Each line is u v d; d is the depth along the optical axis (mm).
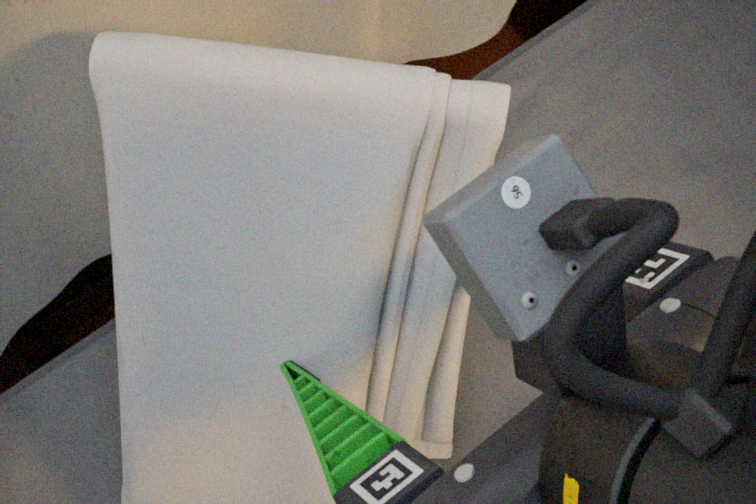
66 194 486
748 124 584
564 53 600
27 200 471
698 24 606
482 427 525
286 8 464
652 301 325
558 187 258
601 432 260
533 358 272
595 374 227
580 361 225
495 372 535
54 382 533
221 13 441
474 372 535
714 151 578
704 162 576
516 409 528
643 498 246
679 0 612
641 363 270
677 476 240
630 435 252
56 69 397
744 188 570
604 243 262
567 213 249
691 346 294
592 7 610
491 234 252
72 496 513
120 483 516
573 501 264
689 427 230
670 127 583
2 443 522
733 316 222
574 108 587
